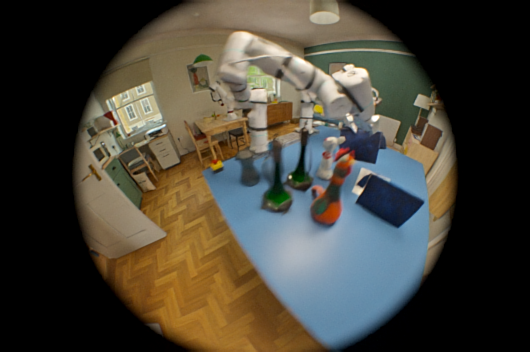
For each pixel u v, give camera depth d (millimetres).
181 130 2543
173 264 887
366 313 179
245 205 562
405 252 276
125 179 1270
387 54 1480
